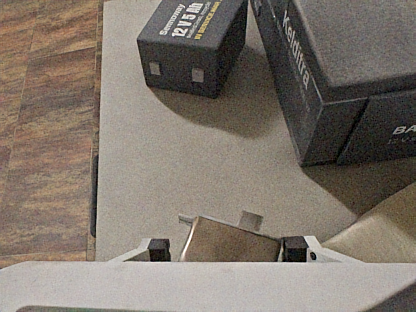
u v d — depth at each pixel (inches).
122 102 17.42
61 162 63.25
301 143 12.80
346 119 11.06
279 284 4.91
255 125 14.92
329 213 12.42
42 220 58.20
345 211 12.33
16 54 82.43
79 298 5.28
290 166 13.64
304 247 6.60
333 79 9.97
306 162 13.07
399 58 9.79
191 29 14.64
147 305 4.88
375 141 11.59
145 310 4.78
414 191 11.24
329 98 10.32
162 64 15.75
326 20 11.11
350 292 4.53
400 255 10.58
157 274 5.63
